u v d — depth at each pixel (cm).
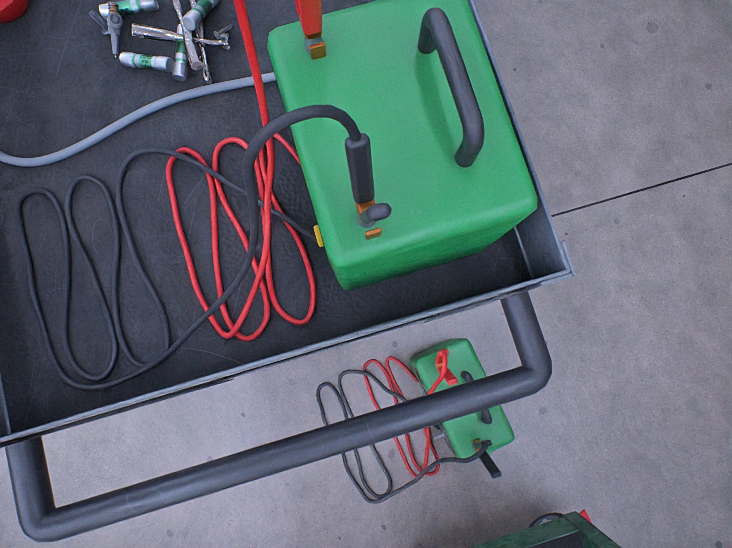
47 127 46.8
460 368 104.6
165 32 45.7
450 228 30.4
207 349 43.9
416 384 120.7
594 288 124.3
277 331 44.1
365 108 31.3
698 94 131.8
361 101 31.4
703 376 121.3
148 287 44.2
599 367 121.5
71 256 45.0
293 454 38.6
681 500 117.1
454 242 33.3
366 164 24.0
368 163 24.1
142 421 119.3
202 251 45.1
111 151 46.5
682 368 121.5
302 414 119.6
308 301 44.5
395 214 30.3
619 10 135.2
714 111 131.1
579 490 117.4
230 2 48.7
